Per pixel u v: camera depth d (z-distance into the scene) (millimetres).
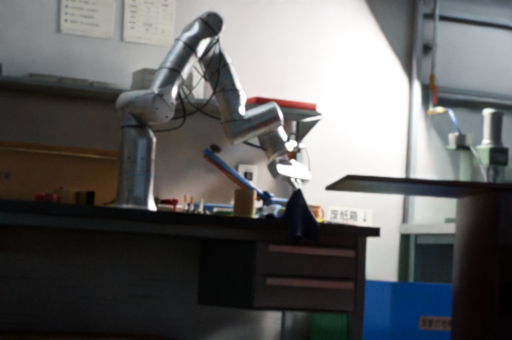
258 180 5751
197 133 5641
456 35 6204
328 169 5895
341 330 5519
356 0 5990
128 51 5528
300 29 5866
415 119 6040
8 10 5324
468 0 6240
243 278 5075
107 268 5451
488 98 6264
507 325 4498
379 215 5994
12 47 5325
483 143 5737
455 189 4106
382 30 6040
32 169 4916
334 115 5919
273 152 5103
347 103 5949
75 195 4833
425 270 6082
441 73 6161
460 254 4416
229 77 5058
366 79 5995
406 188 4181
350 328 5196
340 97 5935
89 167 5007
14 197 4884
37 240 5334
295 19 5858
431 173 6117
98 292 5431
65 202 4795
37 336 4846
